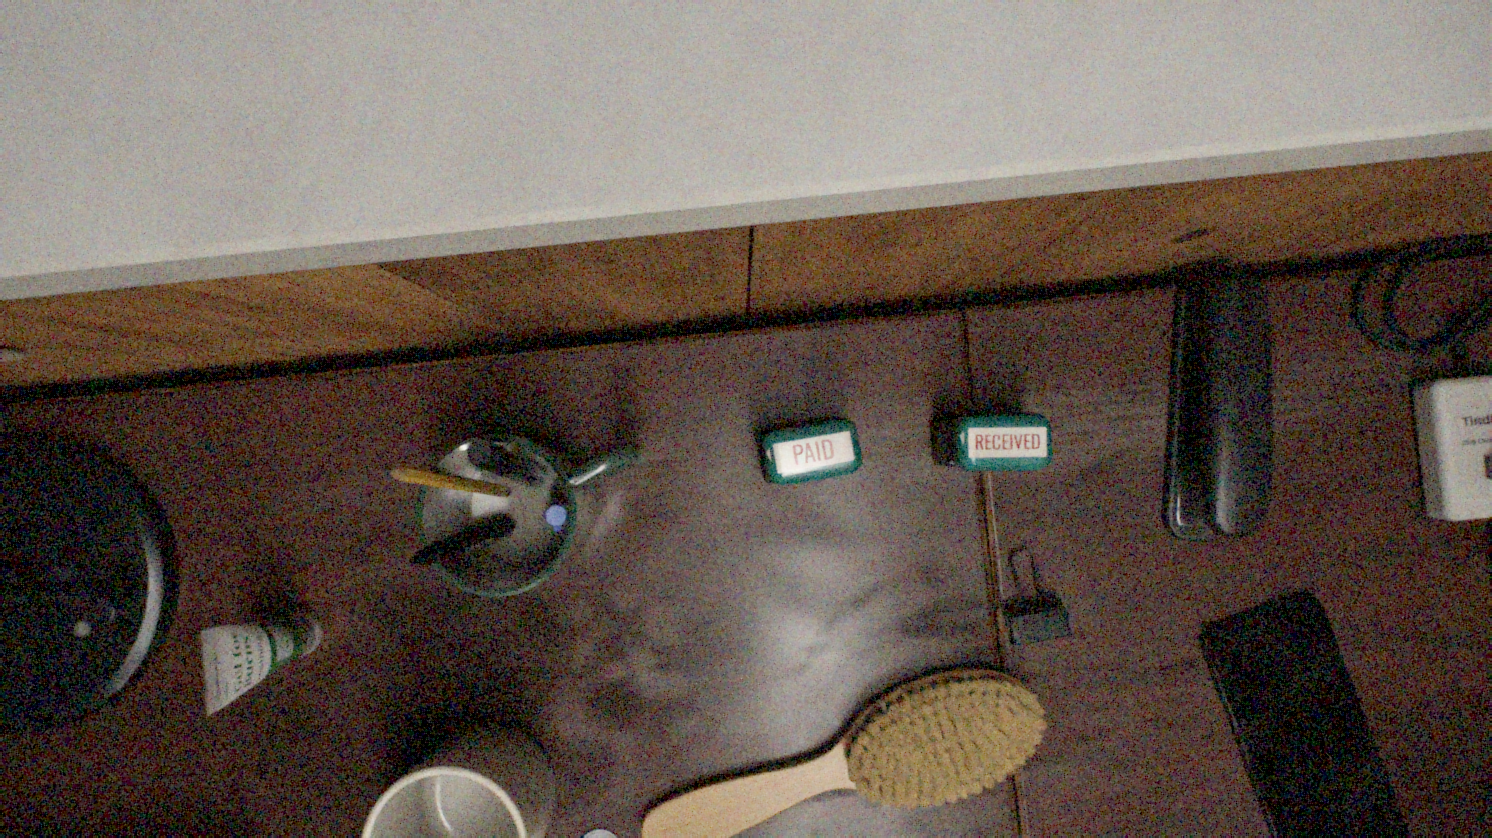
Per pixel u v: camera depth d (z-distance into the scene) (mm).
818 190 331
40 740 621
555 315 578
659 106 331
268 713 622
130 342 521
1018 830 624
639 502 626
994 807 620
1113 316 629
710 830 607
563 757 621
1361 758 611
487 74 331
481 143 330
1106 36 331
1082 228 468
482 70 331
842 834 619
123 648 605
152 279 357
